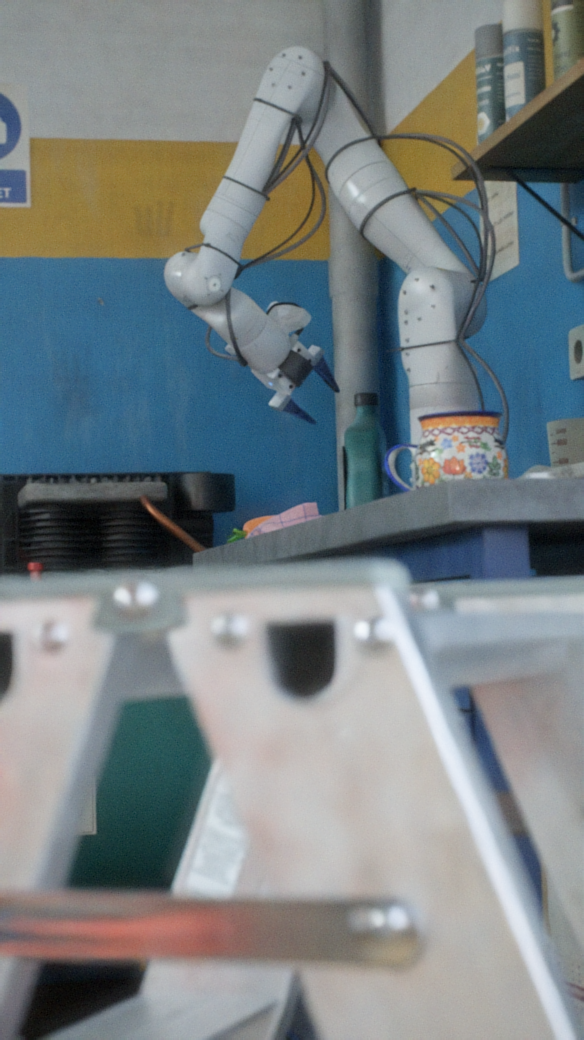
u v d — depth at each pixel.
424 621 0.752
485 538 1.716
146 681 0.859
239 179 2.653
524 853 1.705
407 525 1.813
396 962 0.683
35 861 0.740
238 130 4.293
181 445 4.217
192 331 4.240
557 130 2.783
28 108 4.189
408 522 1.810
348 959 0.690
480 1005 0.676
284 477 4.266
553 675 1.069
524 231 3.380
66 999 3.897
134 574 0.730
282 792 0.706
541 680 1.071
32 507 3.808
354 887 0.694
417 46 4.014
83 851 3.590
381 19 4.289
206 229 2.655
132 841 3.607
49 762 0.740
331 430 4.297
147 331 4.217
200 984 1.136
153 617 0.725
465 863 0.680
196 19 4.288
